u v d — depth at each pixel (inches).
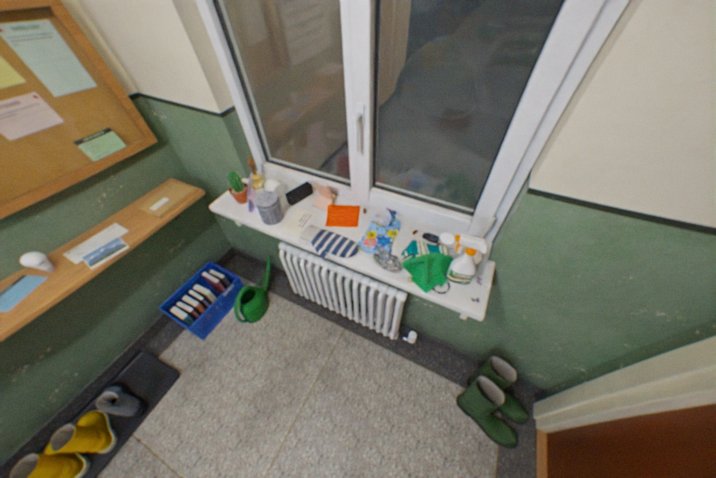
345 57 33.11
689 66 19.95
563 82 25.59
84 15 44.58
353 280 53.79
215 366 67.46
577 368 48.59
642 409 36.82
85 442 52.77
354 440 56.81
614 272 32.77
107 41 46.80
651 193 25.77
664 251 28.79
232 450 56.67
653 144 23.38
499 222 39.10
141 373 67.17
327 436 57.42
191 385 64.92
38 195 44.03
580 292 36.97
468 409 56.48
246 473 54.31
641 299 33.70
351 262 41.28
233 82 44.22
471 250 33.03
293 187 53.76
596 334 40.94
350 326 72.92
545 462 53.42
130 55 46.49
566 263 34.84
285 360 67.74
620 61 20.99
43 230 47.89
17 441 56.04
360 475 53.35
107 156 49.79
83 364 60.63
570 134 25.26
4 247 45.00
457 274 36.25
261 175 56.83
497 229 40.08
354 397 61.89
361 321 67.04
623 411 39.03
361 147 40.23
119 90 48.28
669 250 28.53
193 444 57.69
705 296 30.27
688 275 29.47
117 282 60.65
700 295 30.41
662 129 22.56
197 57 39.94
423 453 55.13
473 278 38.65
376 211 48.38
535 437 56.45
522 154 30.57
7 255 45.56
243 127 50.68
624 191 26.54
